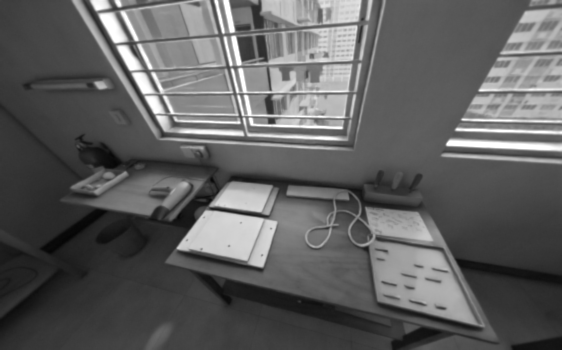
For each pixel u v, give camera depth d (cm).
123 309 118.7
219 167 118.3
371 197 90.5
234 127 111.8
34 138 142.9
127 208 90.6
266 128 104.0
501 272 122.0
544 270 113.1
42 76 101.6
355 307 56.3
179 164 123.3
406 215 84.2
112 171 116.3
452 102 66.3
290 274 65.5
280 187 105.9
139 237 151.4
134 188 103.9
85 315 117.1
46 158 150.0
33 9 78.3
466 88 62.7
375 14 59.3
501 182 82.0
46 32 83.9
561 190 78.3
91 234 170.7
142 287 129.3
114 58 88.1
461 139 85.2
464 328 50.9
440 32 55.2
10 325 114.9
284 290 61.3
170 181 107.5
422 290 58.8
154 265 142.2
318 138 94.7
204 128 116.3
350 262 67.8
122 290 128.4
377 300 56.5
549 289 114.7
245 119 103.2
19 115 129.9
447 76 61.7
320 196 95.8
